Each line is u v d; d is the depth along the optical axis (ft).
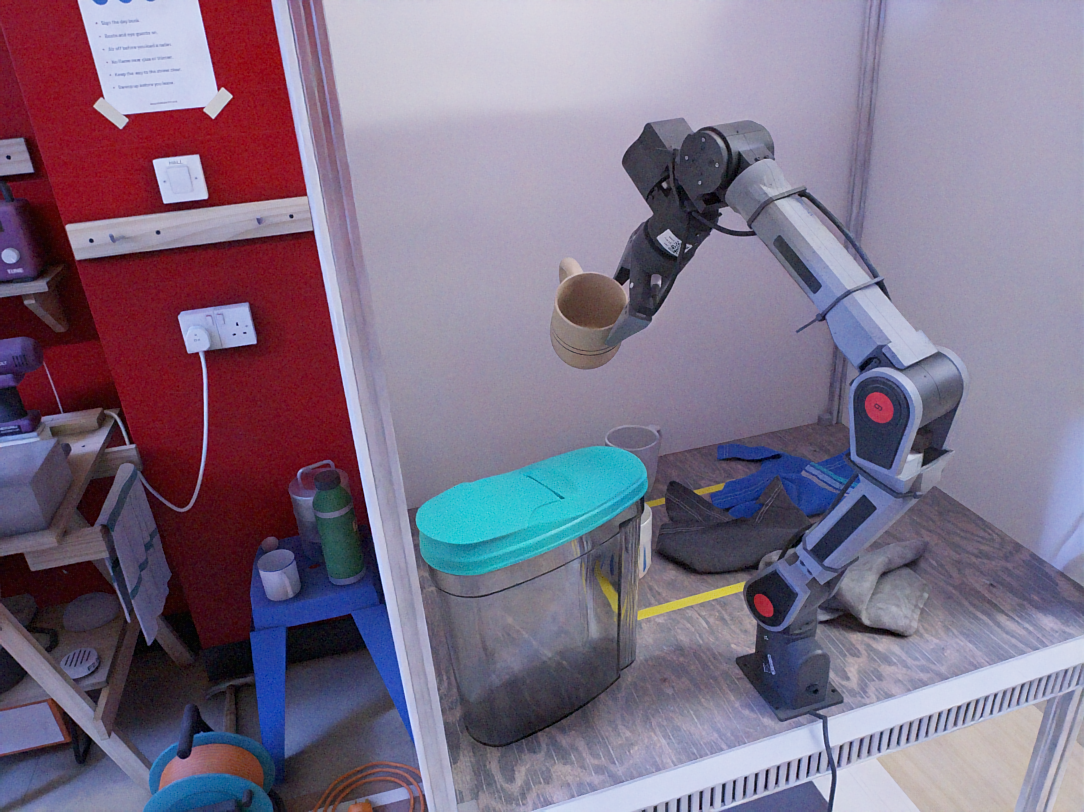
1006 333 3.489
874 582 3.220
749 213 2.372
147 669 7.277
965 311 3.693
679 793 2.597
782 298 4.387
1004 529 3.709
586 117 3.671
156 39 5.008
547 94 3.578
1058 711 3.443
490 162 3.628
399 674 6.023
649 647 3.198
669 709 2.904
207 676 7.150
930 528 3.786
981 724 6.107
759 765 2.673
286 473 6.464
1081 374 3.167
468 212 3.692
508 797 2.614
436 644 3.293
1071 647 3.051
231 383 6.045
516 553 2.432
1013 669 2.973
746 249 4.197
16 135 5.522
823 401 4.770
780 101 3.915
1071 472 3.297
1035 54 3.091
